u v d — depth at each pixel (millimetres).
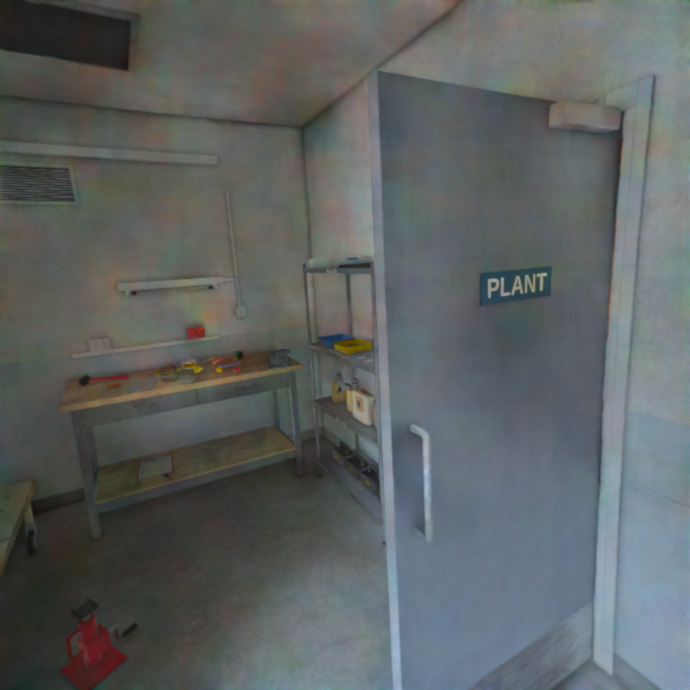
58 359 3003
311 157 3468
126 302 3140
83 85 2563
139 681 1803
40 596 2304
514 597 1476
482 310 1211
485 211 1163
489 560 1383
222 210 3352
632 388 1487
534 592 1530
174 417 3414
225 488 3237
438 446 1202
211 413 3545
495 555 1395
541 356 1369
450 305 1150
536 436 1415
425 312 1111
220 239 3376
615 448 1558
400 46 2270
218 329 3470
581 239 1382
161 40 2093
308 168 3547
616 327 1493
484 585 1387
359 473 2949
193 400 2879
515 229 1229
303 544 2557
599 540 1669
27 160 2776
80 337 3043
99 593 2290
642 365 1448
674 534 1443
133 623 2034
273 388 3131
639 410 1478
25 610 2220
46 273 2902
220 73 2470
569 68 1533
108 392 2714
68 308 2986
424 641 1283
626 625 1642
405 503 1170
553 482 1497
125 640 1998
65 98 2746
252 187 3432
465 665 1393
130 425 3275
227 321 3494
